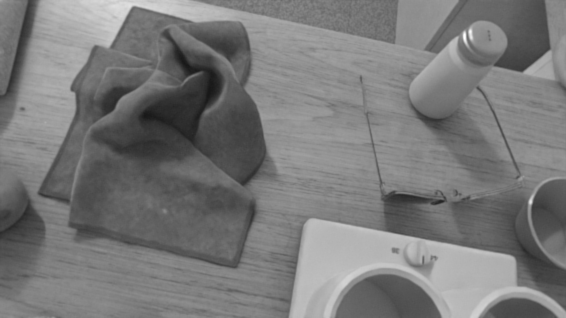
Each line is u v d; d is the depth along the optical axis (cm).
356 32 156.2
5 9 36.3
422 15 117.6
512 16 93.6
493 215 38.0
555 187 35.9
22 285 30.7
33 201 33.2
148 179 33.1
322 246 31.8
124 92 34.7
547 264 36.8
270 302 32.6
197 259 33.1
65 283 31.2
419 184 38.3
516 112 42.9
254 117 34.0
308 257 31.4
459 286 32.0
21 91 36.8
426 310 25.5
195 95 35.4
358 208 36.6
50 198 33.5
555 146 41.9
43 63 38.1
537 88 44.6
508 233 37.5
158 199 33.6
